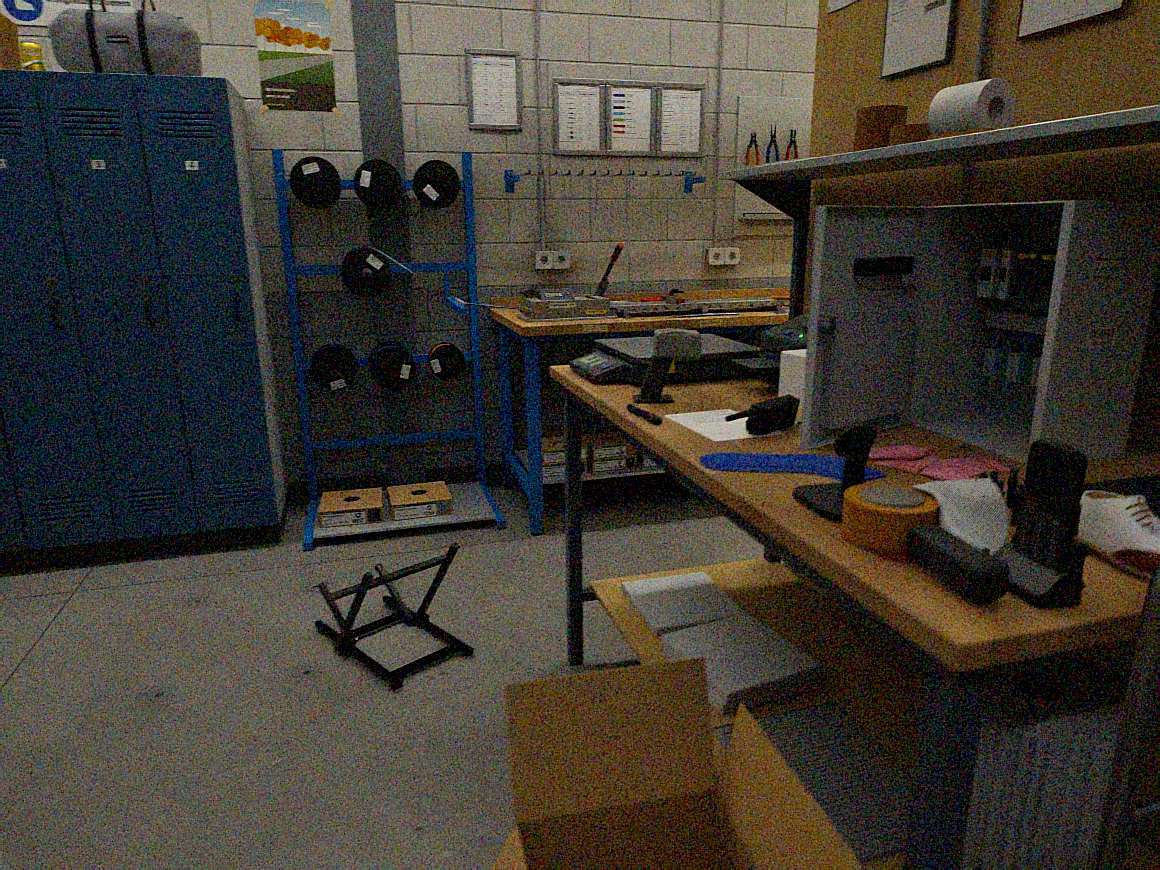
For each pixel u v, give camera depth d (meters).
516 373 3.852
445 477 3.885
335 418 3.666
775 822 0.978
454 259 3.635
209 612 2.682
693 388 1.834
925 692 0.801
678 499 3.741
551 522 3.467
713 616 2.047
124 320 2.862
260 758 1.938
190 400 2.991
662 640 1.898
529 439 3.202
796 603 2.173
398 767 1.900
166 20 2.786
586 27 3.539
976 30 1.597
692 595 2.165
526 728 1.086
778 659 1.786
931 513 0.891
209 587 2.871
